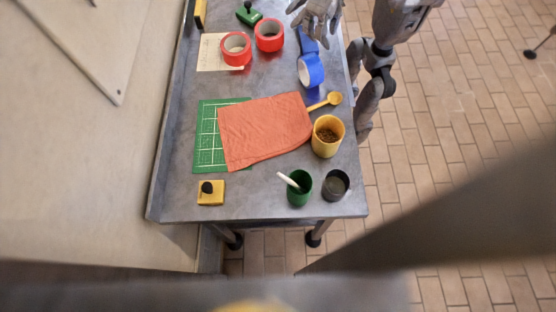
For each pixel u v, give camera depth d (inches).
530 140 2.50
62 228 16.00
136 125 24.67
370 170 65.73
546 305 52.81
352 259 9.05
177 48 32.98
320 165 28.38
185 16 35.52
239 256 57.82
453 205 3.64
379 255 6.50
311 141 28.65
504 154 2.79
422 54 81.59
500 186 2.85
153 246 27.18
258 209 26.46
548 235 2.36
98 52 18.97
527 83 76.13
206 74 34.15
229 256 57.86
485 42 83.21
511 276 55.13
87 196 18.14
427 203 4.29
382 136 69.72
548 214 2.35
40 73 14.85
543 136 2.37
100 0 19.37
